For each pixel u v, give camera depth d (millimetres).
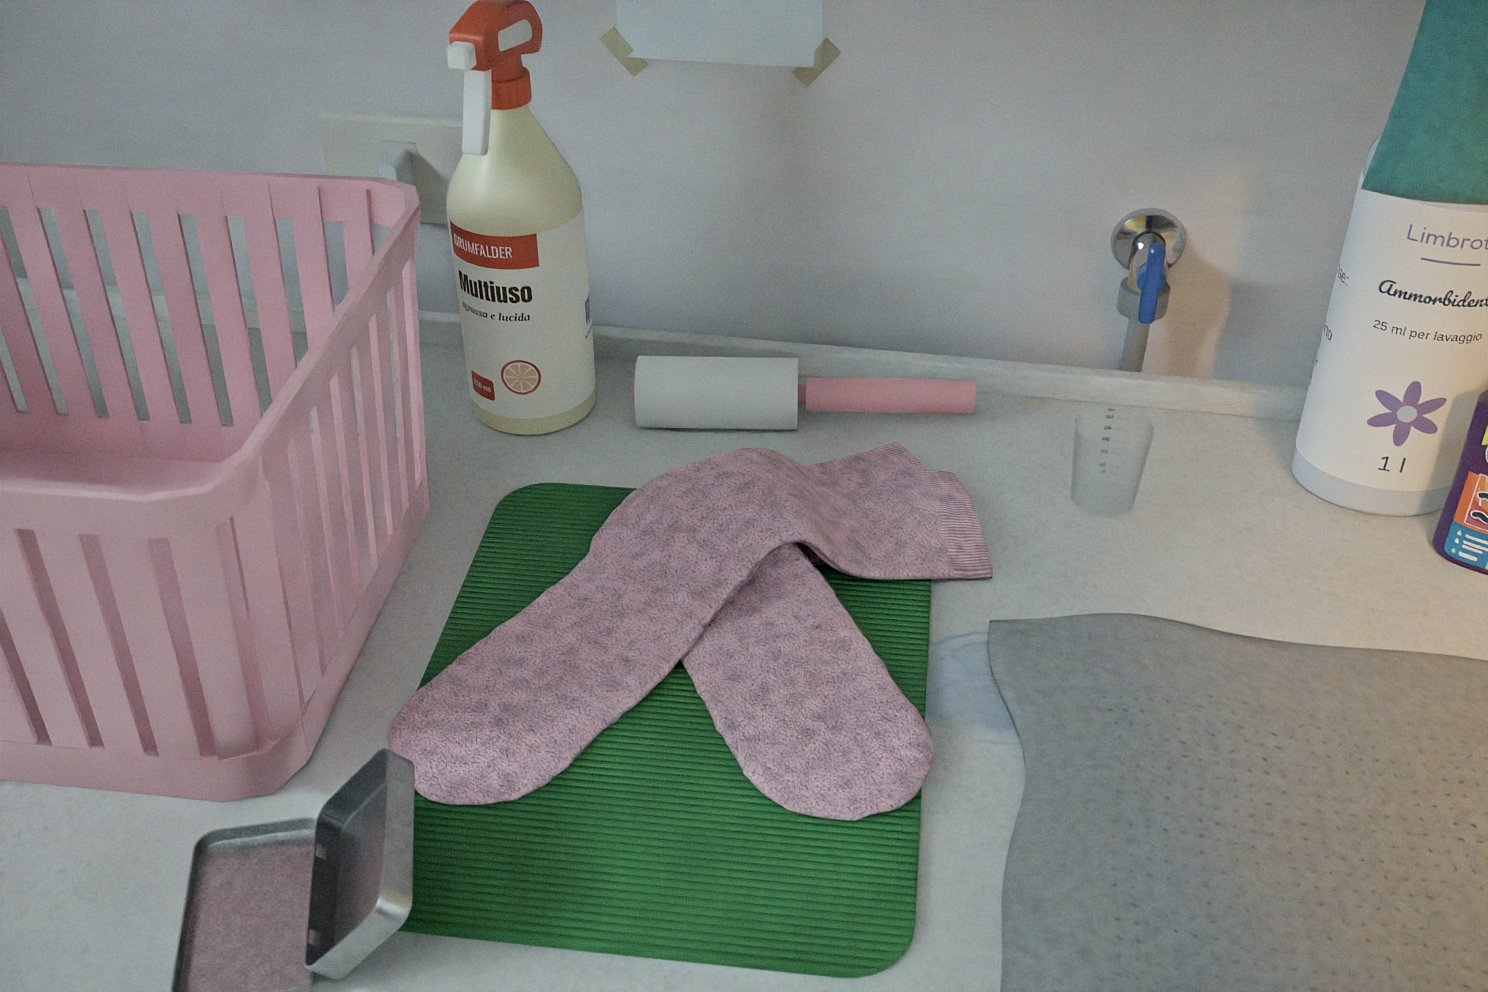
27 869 683
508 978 636
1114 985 625
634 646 783
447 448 952
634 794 712
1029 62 932
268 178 828
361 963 642
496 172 869
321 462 708
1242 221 967
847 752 722
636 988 631
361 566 784
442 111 1023
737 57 962
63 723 693
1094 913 654
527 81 860
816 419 975
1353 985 624
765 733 733
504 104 858
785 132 988
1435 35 652
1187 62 915
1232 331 1012
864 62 951
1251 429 962
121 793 721
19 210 858
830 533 829
